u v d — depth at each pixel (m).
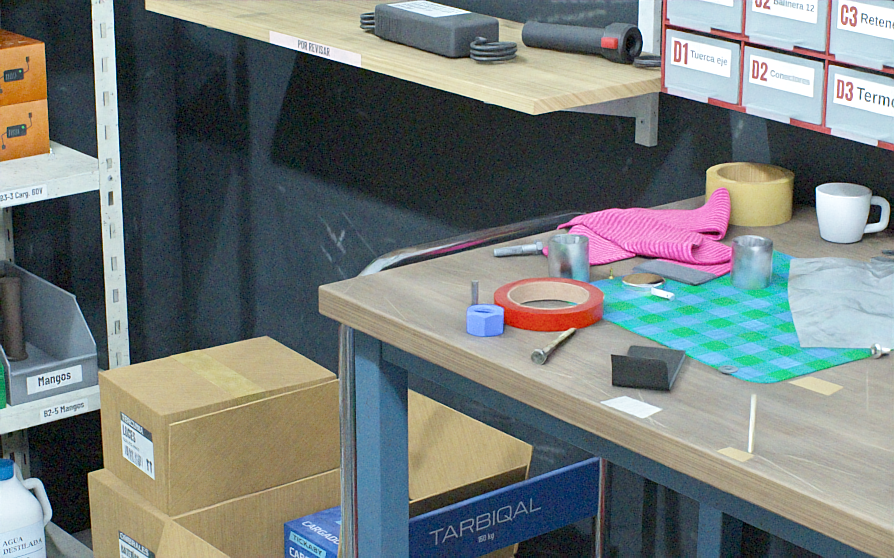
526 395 1.772
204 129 3.326
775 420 1.663
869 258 2.097
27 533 2.957
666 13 2.193
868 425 1.652
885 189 2.201
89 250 3.349
